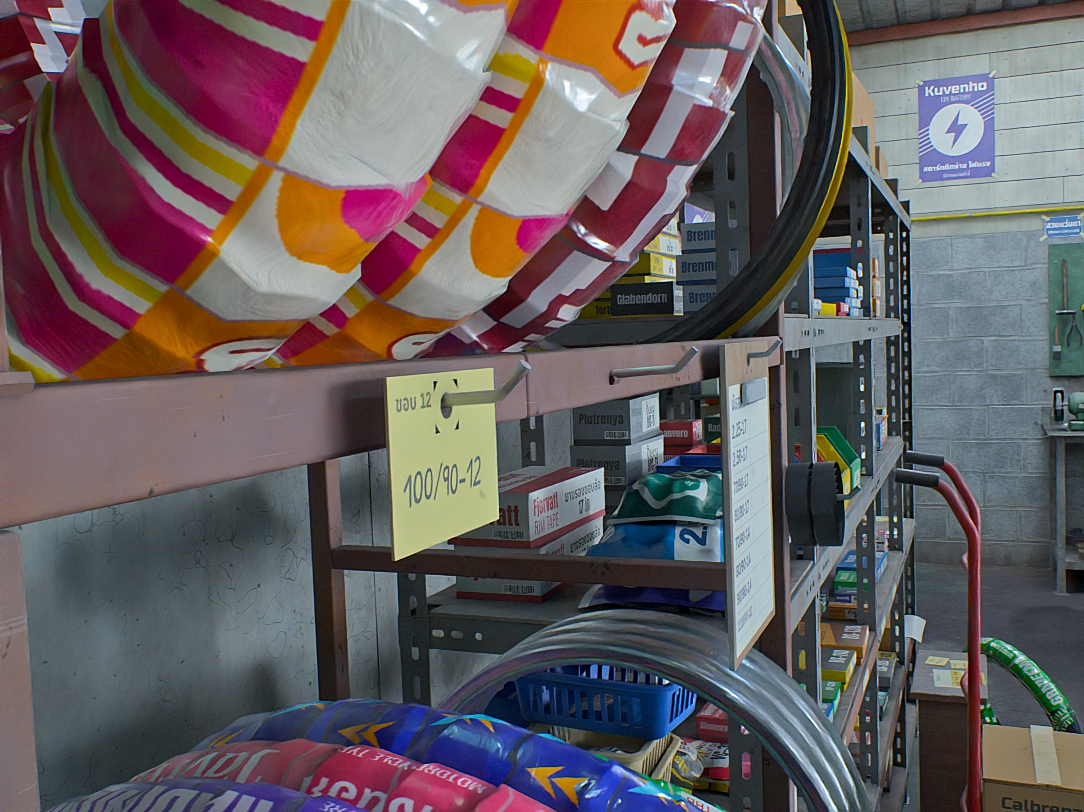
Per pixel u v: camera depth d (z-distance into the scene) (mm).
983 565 6454
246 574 1871
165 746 1682
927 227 6449
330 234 284
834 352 6699
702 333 844
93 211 272
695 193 2739
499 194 355
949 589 5903
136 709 1625
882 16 6280
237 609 1847
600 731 1263
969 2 6125
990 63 6252
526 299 476
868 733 2535
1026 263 6248
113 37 273
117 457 239
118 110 266
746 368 805
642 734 1236
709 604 1234
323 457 315
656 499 1321
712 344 771
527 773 586
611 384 556
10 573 212
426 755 597
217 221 266
